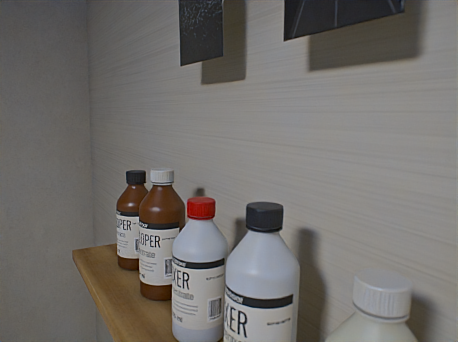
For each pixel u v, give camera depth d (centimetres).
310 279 42.3
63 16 129.3
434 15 28.8
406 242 31.9
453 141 28.1
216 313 43.7
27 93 126.7
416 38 30.1
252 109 50.0
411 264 31.6
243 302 32.0
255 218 32.4
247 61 50.4
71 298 143.9
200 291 42.5
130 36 92.4
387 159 33.0
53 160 133.8
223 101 56.3
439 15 28.5
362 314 22.9
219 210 59.2
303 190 42.5
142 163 90.0
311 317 42.5
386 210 33.4
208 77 59.8
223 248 43.5
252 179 51.0
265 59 47.0
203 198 45.1
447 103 28.4
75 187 139.1
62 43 130.2
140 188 64.7
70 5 129.9
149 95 83.3
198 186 65.1
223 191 57.8
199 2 49.3
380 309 22.2
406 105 31.2
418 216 30.9
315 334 42.1
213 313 43.5
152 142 83.4
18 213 130.2
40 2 125.1
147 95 84.4
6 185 127.2
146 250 53.4
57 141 133.7
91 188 142.2
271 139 46.9
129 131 97.5
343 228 37.8
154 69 79.8
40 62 127.5
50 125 131.8
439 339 29.9
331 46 37.7
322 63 38.9
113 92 108.6
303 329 43.8
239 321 32.4
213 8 46.4
